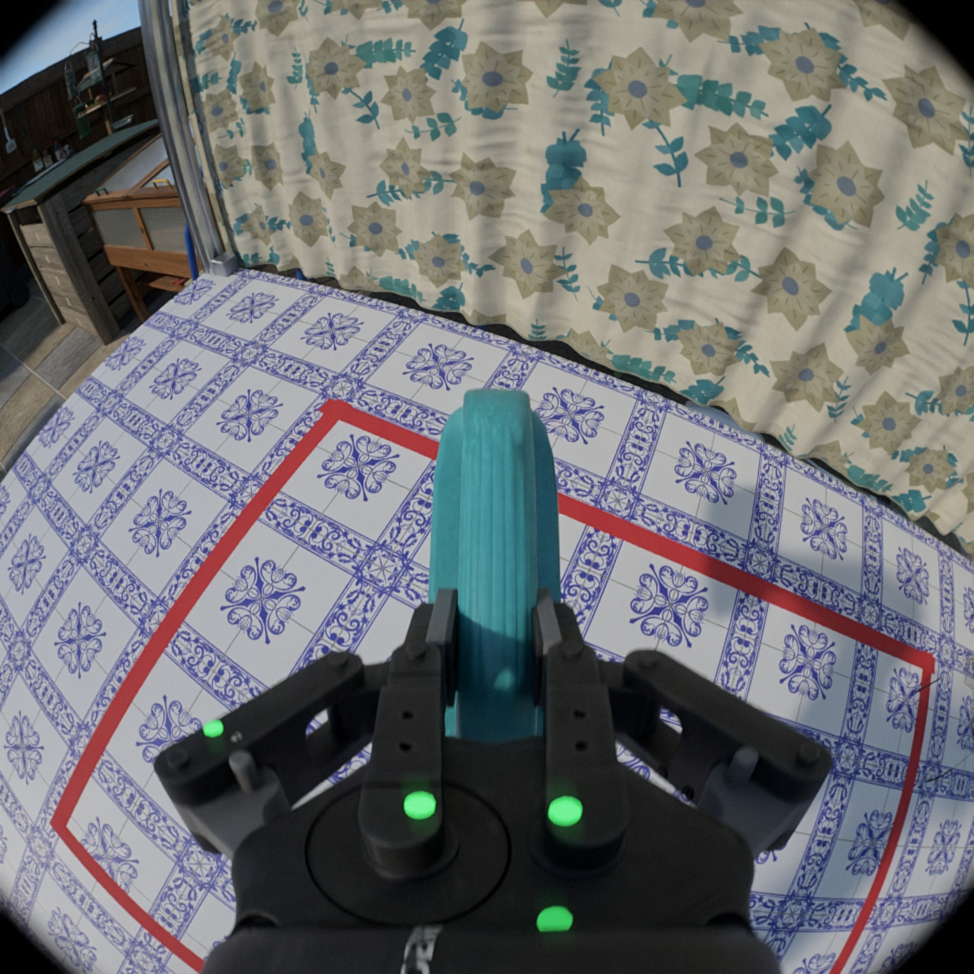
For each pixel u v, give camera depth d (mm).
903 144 220
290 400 603
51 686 364
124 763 335
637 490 535
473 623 136
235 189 663
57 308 1913
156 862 280
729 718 81
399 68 412
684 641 436
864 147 252
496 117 429
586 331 622
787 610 450
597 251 523
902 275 316
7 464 1420
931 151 202
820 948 213
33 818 261
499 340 671
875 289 356
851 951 193
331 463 547
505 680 129
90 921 206
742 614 450
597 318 594
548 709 84
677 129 353
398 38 376
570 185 471
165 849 292
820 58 209
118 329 1863
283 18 372
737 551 492
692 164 380
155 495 516
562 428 582
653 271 502
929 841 251
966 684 359
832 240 348
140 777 331
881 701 377
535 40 336
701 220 424
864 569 474
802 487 543
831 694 391
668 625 446
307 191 628
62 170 1268
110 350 1802
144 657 404
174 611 437
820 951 210
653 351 593
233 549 481
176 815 316
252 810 67
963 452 396
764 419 567
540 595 147
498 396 173
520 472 153
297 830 58
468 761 78
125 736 352
